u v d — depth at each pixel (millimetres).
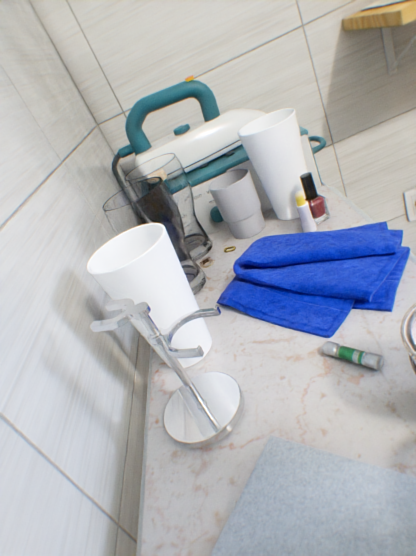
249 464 323
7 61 538
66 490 316
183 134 732
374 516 254
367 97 876
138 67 811
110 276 368
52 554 277
